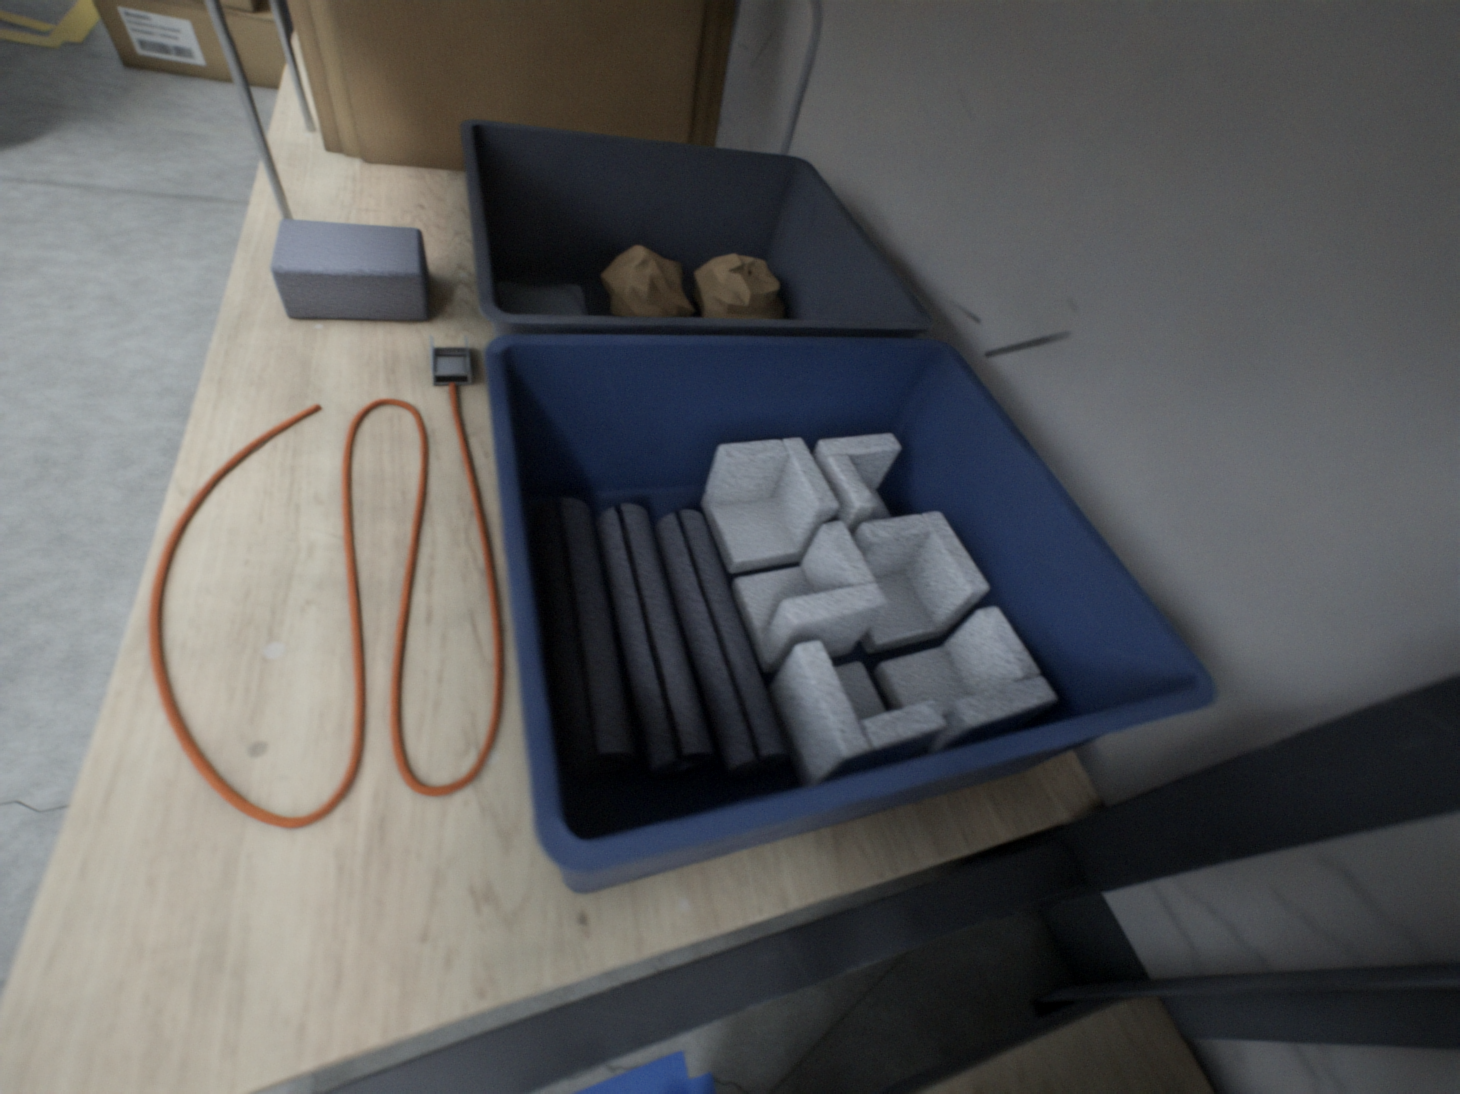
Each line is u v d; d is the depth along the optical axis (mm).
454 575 525
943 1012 600
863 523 538
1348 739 335
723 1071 540
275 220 777
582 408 524
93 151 1164
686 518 552
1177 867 426
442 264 793
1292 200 419
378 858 392
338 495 550
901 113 771
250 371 618
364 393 631
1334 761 342
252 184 1209
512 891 396
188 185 1164
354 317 690
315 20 805
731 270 788
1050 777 523
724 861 432
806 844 450
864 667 548
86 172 1123
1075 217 564
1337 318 402
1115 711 368
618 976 565
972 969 628
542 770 283
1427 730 308
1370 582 399
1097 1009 527
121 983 339
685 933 401
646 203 788
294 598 485
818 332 578
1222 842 398
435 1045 514
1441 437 366
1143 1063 506
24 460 760
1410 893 399
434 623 496
